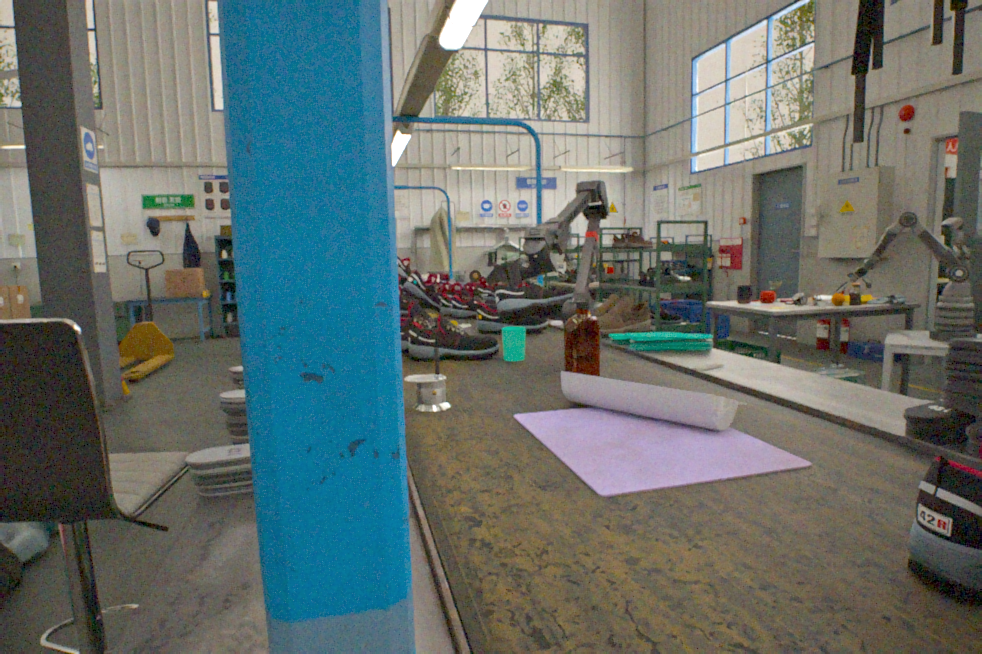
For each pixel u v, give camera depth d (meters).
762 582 0.560
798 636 0.478
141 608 0.537
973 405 0.904
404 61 8.587
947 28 4.736
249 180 0.083
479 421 1.140
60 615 1.730
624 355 1.829
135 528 2.318
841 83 5.838
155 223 7.893
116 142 7.782
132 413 4.123
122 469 1.115
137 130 7.829
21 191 7.563
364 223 0.087
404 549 0.097
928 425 0.924
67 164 3.939
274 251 0.085
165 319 8.206
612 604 0.533
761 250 7.287
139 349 6.153
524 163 9.263
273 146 0.083
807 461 0.869
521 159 9.243
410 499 0.779
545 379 1.507
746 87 7.186
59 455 0.891
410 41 8.589
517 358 1.771
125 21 7.605
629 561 0.608
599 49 9.319
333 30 0.083
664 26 8.934
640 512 0.723
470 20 1.412
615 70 9.451
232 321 8.179
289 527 0.090
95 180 4.202
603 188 1.798
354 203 0.087
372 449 0.092
